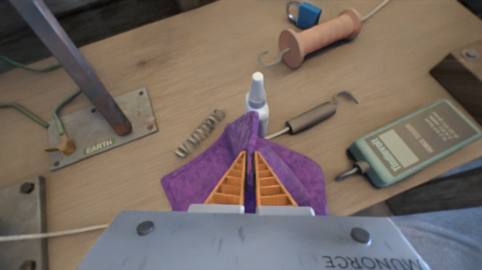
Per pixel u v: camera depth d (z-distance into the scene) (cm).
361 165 27.4
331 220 8.5
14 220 29.4
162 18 54.5
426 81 34.6
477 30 37.8
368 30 39.6
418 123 28.6
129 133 34.3
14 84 40.5
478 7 47.3
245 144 18.6
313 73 36.7
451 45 37.0
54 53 24.6
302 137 32.4
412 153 26.9
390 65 36.3
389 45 37.9
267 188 13.0
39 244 28.0
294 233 7.9
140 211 9.1
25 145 35.2
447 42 37.3
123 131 32.9
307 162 28.2
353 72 36.3
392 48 37.6
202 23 43.3
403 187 28.7
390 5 41.6
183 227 8.3
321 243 7.5
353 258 7.0
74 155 33.5
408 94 33.9
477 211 96.1
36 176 31.7
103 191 31.3
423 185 77.9
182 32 42.7
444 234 93.6
